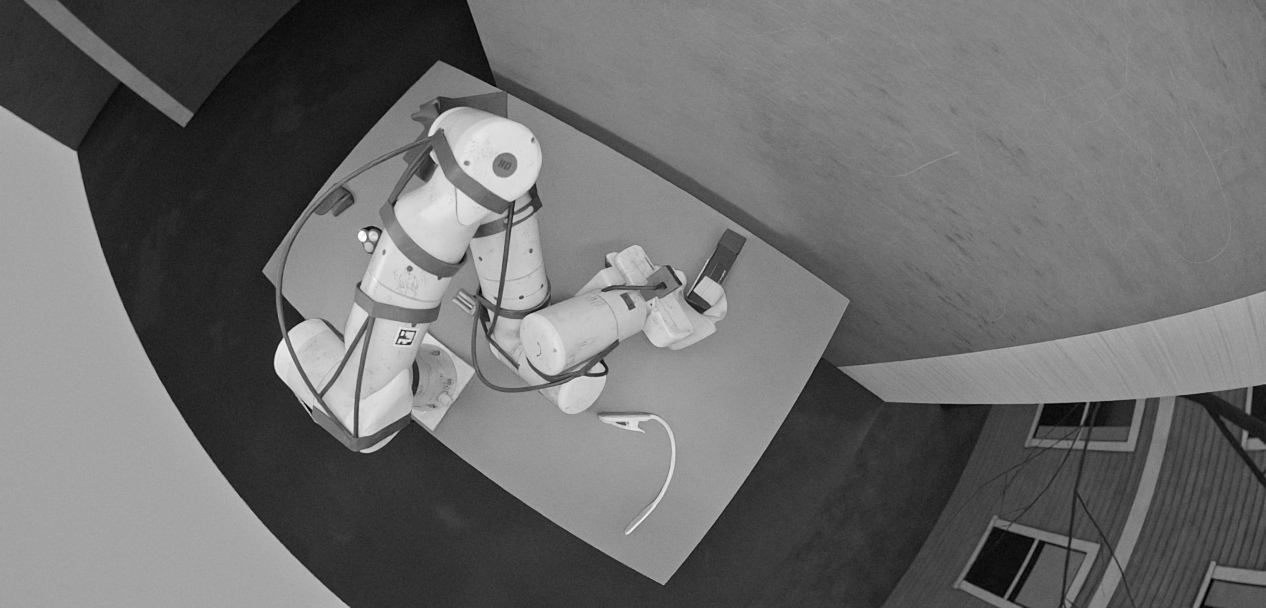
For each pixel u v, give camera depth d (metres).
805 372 0.921
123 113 2.066
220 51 1.882
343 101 1.937
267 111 1.947
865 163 0.652
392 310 0.465
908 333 1.016
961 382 1.009
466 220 0.468
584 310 0.635
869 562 4.458
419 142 0.476
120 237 1.778
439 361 0.875
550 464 0.877
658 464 0.877
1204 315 0.231
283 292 0.963
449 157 0.443
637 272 0.780
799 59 0.557
